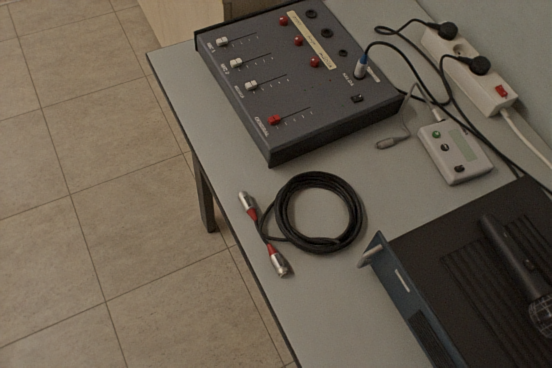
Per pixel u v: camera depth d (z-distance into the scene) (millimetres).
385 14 1056
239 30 924
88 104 1781
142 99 1812
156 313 1410
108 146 1694
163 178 1644
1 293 1407
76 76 1845
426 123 906
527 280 619
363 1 1073
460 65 936
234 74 865
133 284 1449
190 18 1276
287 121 820
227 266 1500
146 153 1691
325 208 797
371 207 805
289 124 817
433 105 931
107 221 1548
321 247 739
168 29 1606
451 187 837
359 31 1022
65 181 1611
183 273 1478
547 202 723
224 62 878
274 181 817
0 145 1664
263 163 834
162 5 1551
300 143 801
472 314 626
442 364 637
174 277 1470
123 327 1383
